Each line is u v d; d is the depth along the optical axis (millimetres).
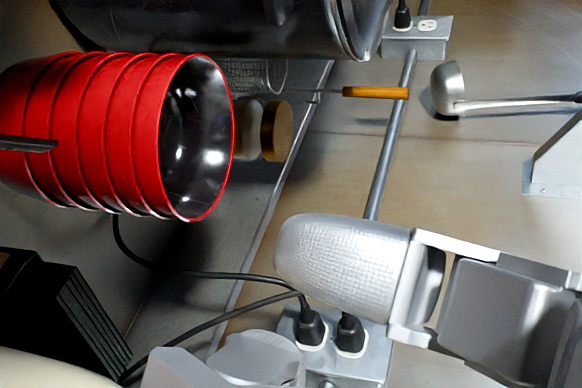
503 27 1005
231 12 452
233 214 764
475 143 811
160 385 86
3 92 407
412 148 823
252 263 718
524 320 114
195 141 474
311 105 908
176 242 743
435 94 823
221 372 89
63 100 389
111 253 618
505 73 913
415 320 149
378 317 139
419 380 581
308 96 924
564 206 709
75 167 387
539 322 114
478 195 742
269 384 91
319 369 558
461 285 130
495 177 760
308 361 565
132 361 629
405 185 774
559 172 720
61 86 396
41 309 419
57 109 389
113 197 394
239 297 685
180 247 737
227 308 662
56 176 398
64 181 402
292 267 146
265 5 406
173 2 458
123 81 383
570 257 656
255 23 458
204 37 489
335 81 967
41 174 402
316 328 559
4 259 421
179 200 447
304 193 792
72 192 409
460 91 801
